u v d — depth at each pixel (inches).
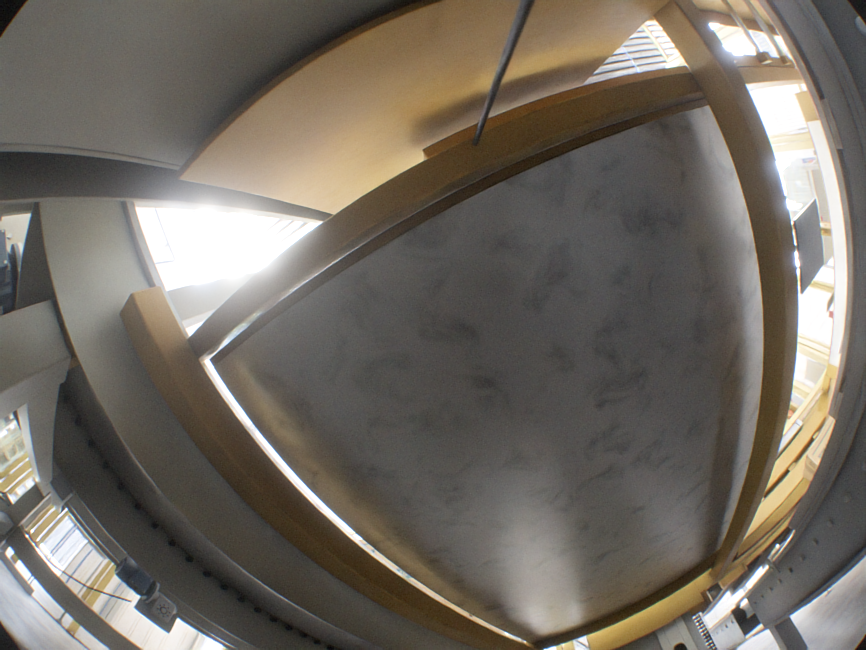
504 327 11.98
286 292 11.45
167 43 2.13
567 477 14.38
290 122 6.94
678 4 4.22
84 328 6.67
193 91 3.89
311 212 20.40
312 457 14.05
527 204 10.60
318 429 13.51
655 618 20.46
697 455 14.48
